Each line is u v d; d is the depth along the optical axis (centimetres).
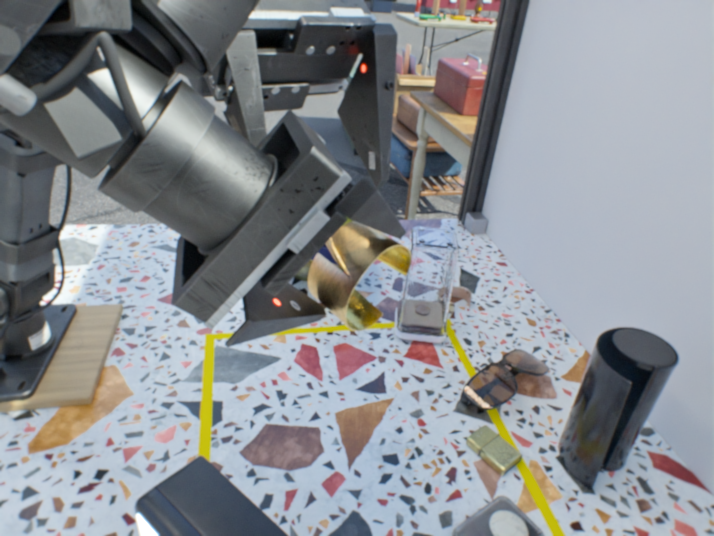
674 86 62.0
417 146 234.1
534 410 68.0
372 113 34.9
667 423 64.9
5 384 62.2
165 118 20.1
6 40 15.4
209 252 23.7
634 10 68.0
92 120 18.9
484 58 826.8
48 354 67.0
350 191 22.9
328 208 23.4
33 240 57.1
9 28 15.3
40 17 15.7
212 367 70.2
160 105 21.3
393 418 64.8
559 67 84.2
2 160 48.9
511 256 101.7
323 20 30.6
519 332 82.5
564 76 83.0
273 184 23.1
